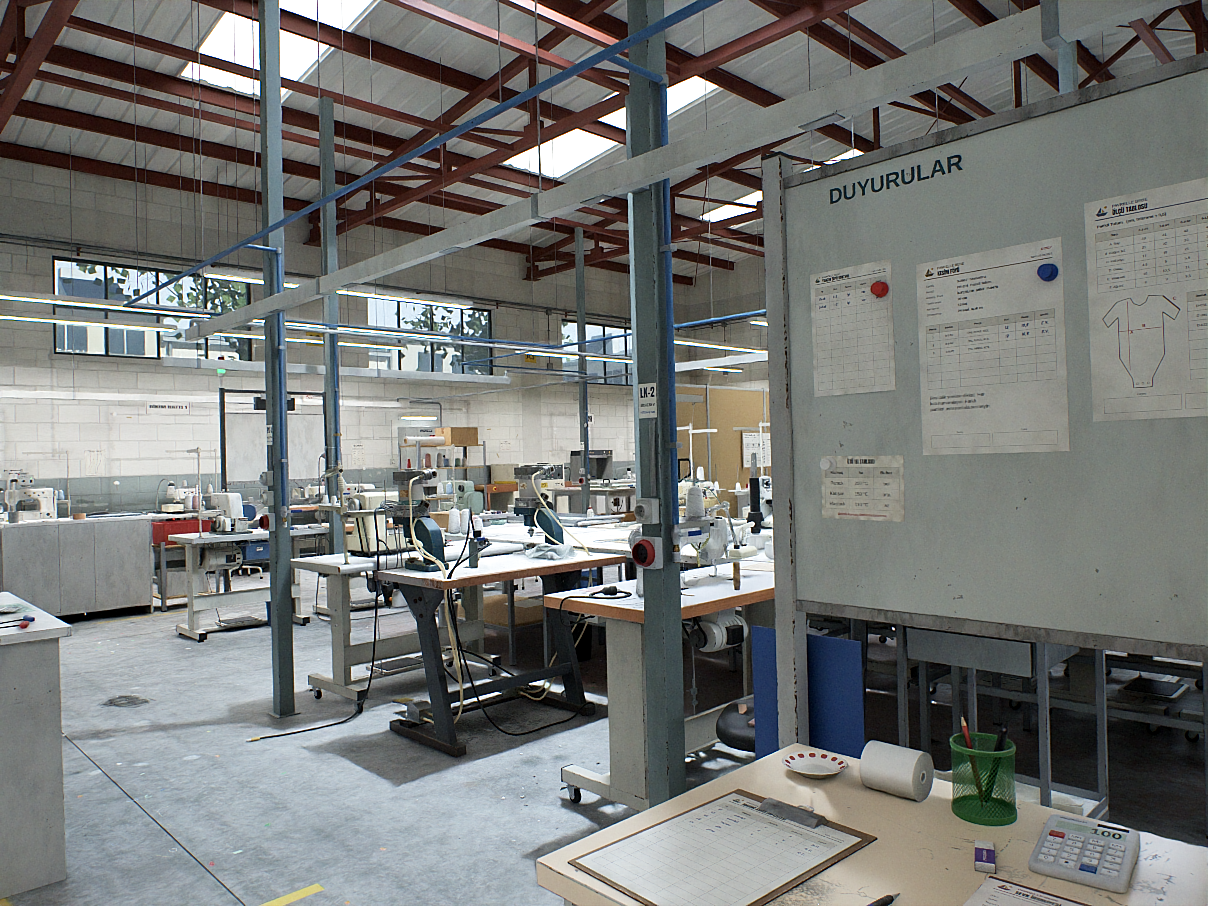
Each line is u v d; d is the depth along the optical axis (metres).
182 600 8.097
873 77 1.817
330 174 6.728
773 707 1.575
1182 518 1.065
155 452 9.840
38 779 2.546
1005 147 1.215
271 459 4.251
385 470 11.915
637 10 2.471
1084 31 1.538
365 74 8.245
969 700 2.870
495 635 6.101
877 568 1.369
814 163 9.921
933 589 1.302
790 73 9.091
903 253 1.330
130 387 9.673
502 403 13.374
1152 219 1.084
